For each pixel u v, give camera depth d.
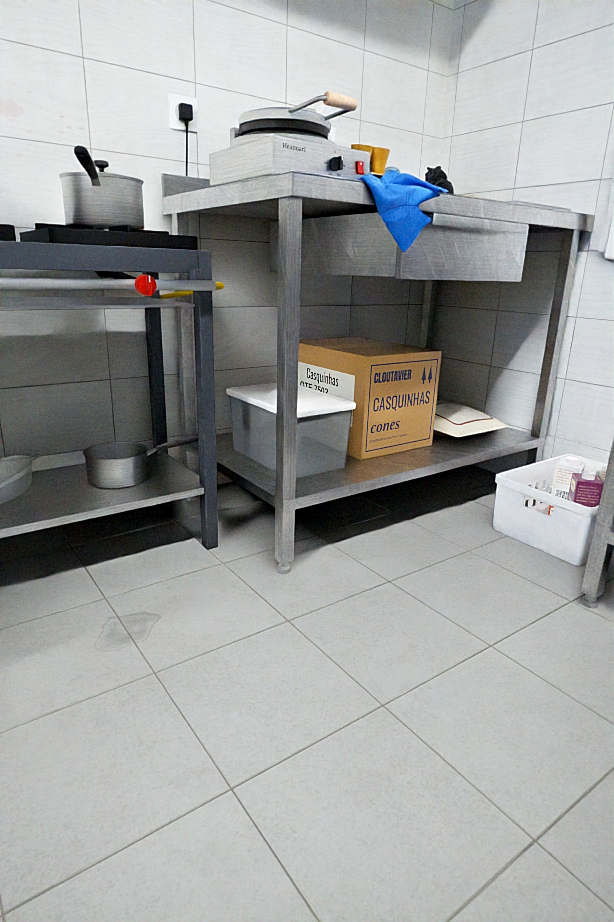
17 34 1.305
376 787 0.832
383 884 0.700
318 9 1.703
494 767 0.871
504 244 1.498
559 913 0.674
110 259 1.167
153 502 1.386
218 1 1.534
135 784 0.825
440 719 0.962
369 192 1.195
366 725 0.945
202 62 1.554
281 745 0.900
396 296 2.203
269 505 1.814
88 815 0.776
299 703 0.988
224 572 1.405
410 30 1.908
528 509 1.573
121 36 1.426
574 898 0.691
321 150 1.286
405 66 1.936
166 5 1.465
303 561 1.469
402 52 1.914
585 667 1.101
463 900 0.685
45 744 0.889
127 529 1.617
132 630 1.172
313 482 1.457
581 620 1.252
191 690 1.011
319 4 1.700
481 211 1.405
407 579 1.398
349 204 1.342
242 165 1.325
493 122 1.933
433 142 2.098
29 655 1.088
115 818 0.773
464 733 0.934
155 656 1.096
